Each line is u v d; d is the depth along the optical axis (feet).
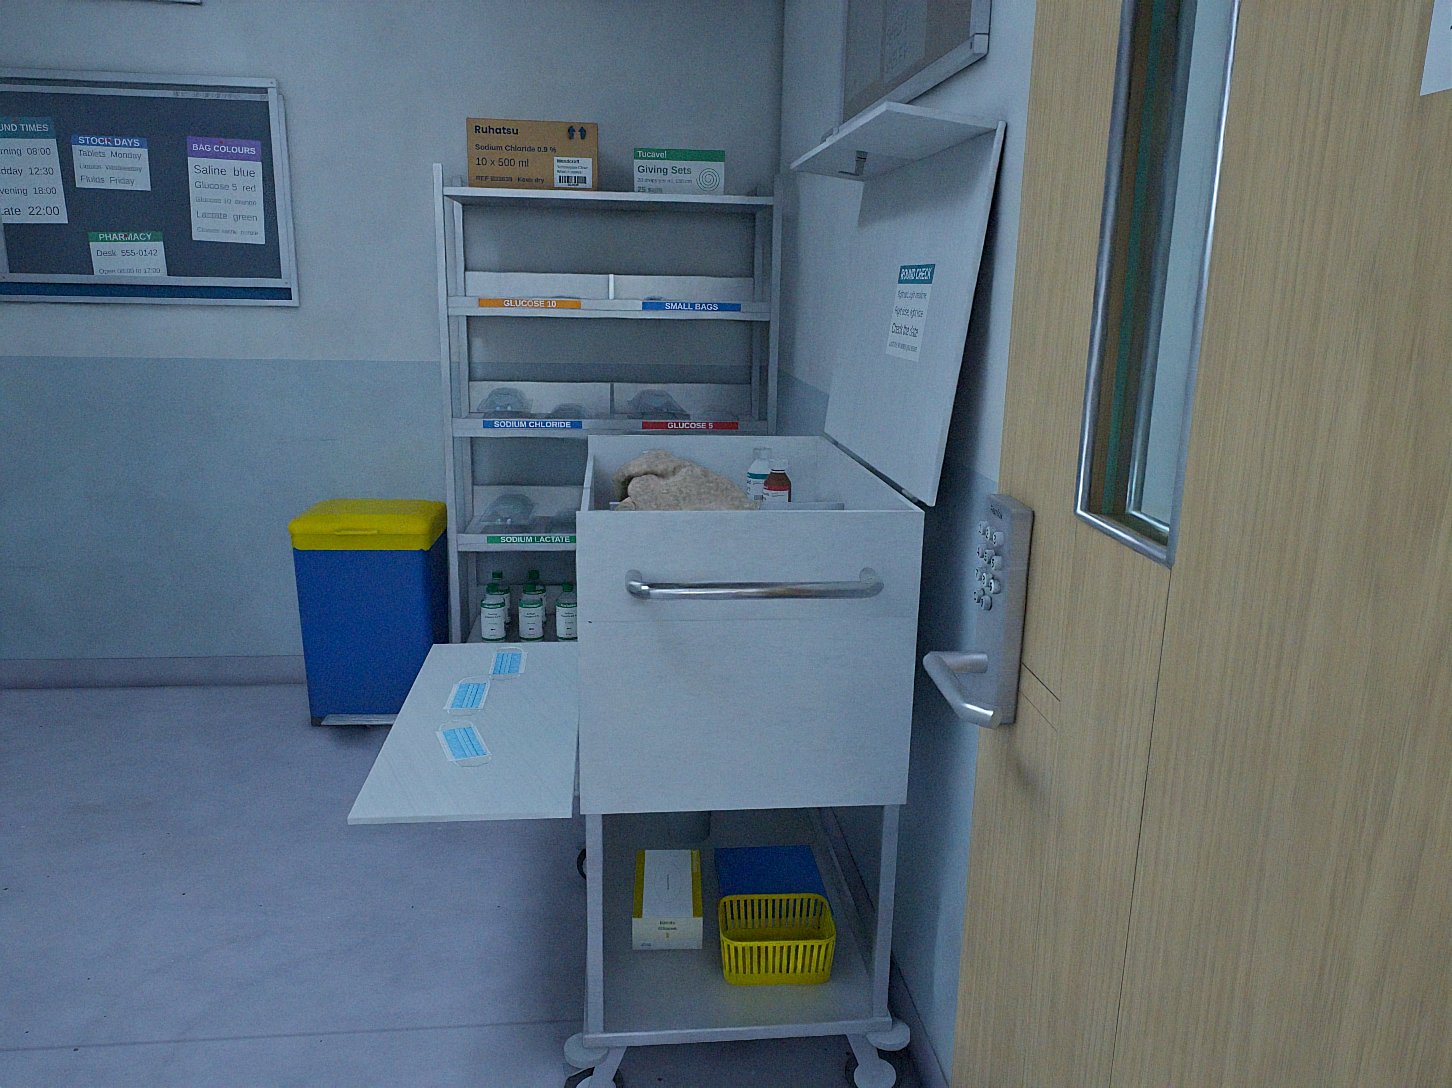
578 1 10.768
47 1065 6.214
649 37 10.915
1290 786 1.765
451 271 11.240
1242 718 1.909
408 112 10.840
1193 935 2.079
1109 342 2.554
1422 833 1.463
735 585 4.895
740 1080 6.212
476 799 5.462
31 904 7.785
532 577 11.538
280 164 10.761
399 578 10.580
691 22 10.924
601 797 5.361
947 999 5.751
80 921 7.594
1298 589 1.745
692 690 5.279
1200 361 2.058
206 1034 6.495
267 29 10.532
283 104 10.656
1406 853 1.494
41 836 8.721
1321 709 1.684
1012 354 3.130
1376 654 1.557
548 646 7.764
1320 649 1.687
